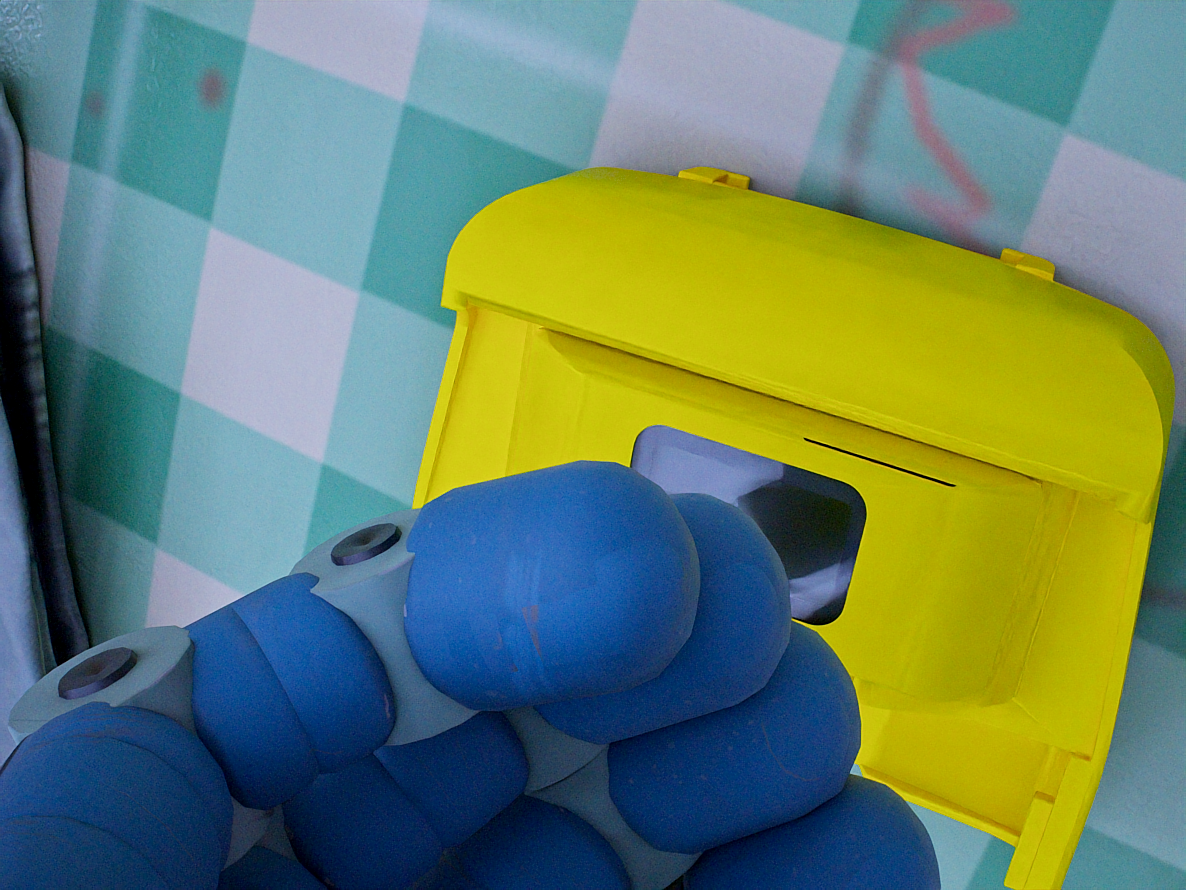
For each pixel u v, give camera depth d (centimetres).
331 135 18.2
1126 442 13.5
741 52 16.2
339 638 8.5
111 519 21.4
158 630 8.7
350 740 8.6
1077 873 17.9
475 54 17.2
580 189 15.2
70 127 19.5
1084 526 14.6
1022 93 15.3
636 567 8.3
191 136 18.9
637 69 16.6
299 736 8.4
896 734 17.2
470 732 9.9
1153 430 13.4
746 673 9.8
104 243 19.9
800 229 14.8
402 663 8.7
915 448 14.2
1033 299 14.3
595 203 15.0
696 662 9.6
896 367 14.0
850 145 16.1
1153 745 17.1
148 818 7.1
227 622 8.5
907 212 16.1
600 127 17.0
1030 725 15.5
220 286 19.4
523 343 16.0
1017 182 15.6
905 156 15.9
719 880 11.2
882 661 14.5
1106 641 14.9
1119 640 14.7
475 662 8.5
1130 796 17.3
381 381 19.0
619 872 11.1
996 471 14.1
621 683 8.6
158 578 21.4
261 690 8.2
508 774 10.1
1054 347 13.8
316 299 19.0
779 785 10.6
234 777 8.2
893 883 10.8
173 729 7.8
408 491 19.4
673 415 14.5
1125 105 15.0
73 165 19.7
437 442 16.7
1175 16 14.5
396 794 9.7
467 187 17.8
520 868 10.8
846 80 15.9
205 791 7.8
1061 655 15.1
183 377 20.1
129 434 20.7
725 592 9.6
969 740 16.8
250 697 8.2
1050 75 15.2
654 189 15.4
